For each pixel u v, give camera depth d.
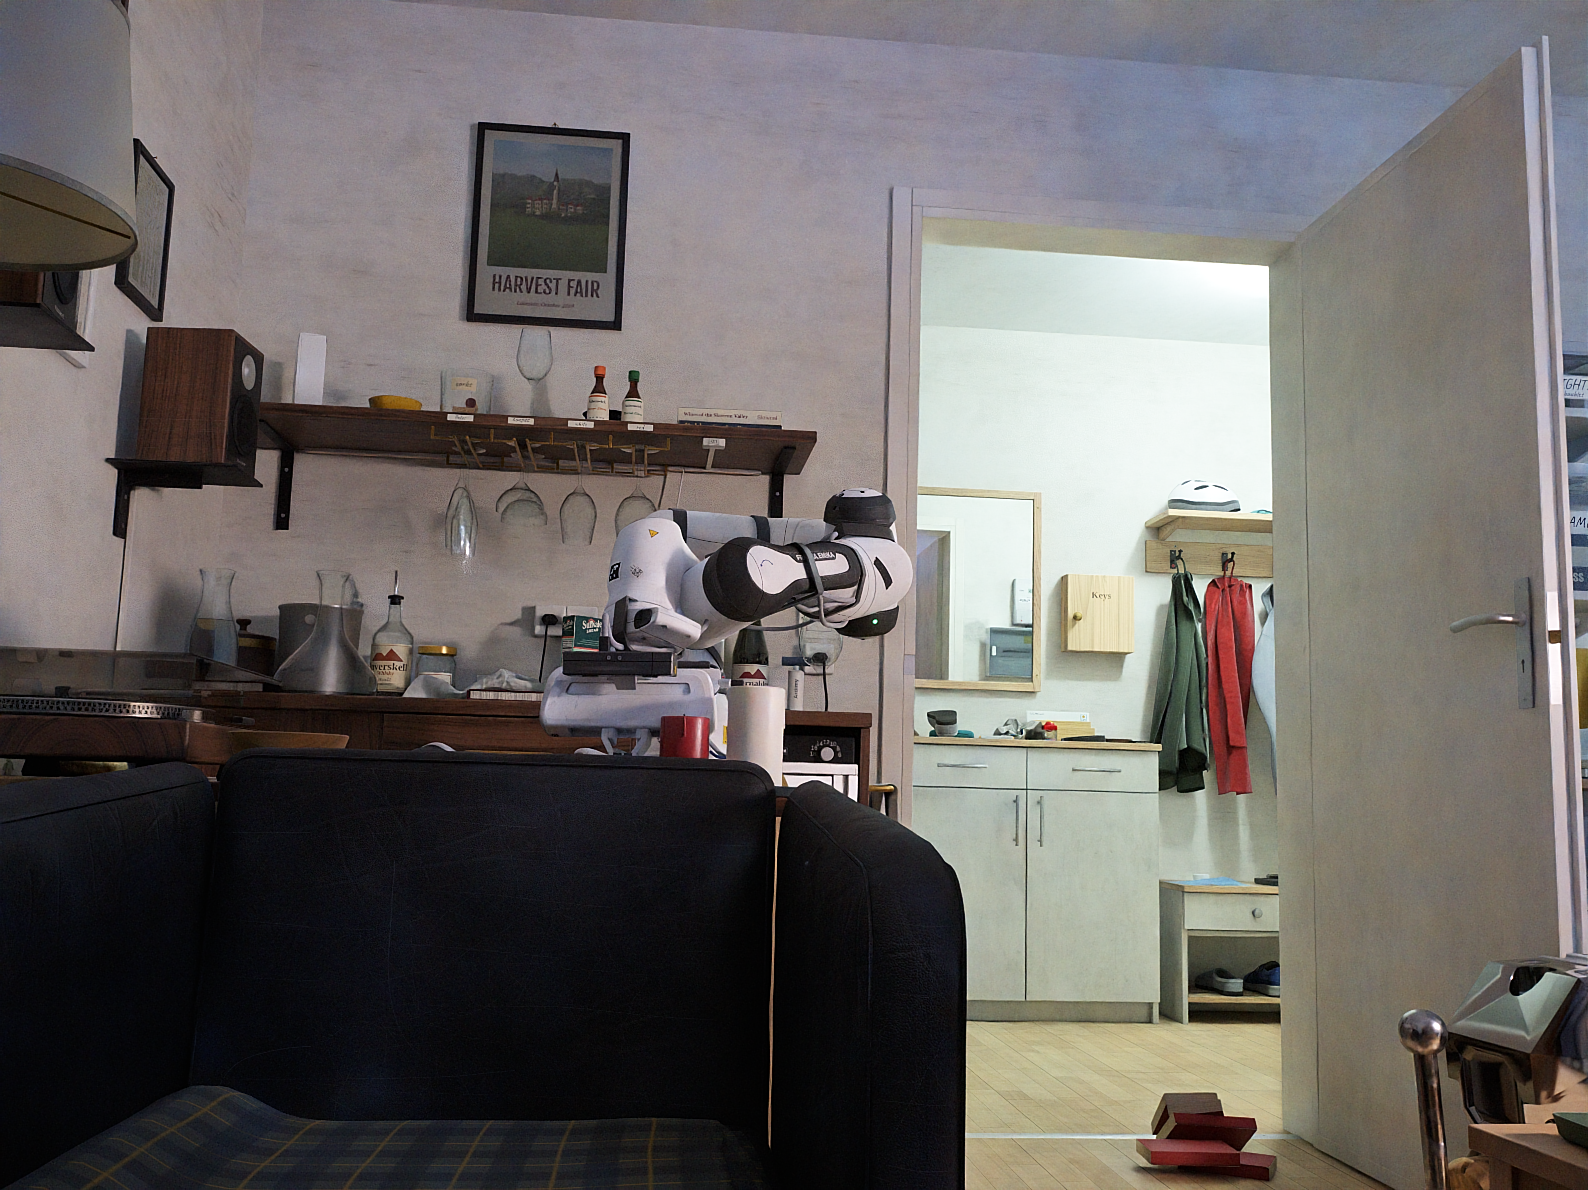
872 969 0.843
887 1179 0.814
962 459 5.453
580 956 1.378
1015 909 4.890
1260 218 3.473
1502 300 2.583
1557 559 2.434
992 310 5.322
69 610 2.336
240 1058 1.335
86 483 2.384
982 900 4.883
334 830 1.386
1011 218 3.407
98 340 2.409
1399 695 2.878
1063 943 4.892
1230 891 4.963
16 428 2.113
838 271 3.360
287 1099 1.329
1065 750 4.980
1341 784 3.100
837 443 3.305
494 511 3.203
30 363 2.151
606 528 3.224
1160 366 5.585
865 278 3.364
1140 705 5.400
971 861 4.896
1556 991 1.713
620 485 3.240
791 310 3.335
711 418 3.025
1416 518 2.842
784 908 1.334
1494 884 2.533
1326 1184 2.869
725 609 1.726
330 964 1.358
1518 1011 1.744
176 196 2.766
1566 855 2.367
